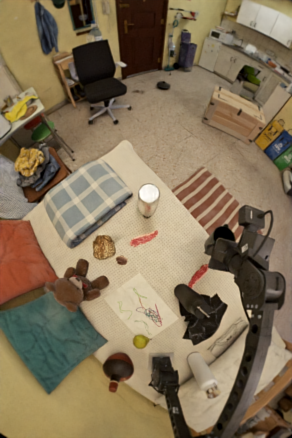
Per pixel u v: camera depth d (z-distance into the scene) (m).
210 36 1.587
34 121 1.098
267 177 1.484
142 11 0.874
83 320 0.478
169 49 1.732
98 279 0.547
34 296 0.536
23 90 1.122
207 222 1.290
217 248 0.354
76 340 0.390
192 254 0.635
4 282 0.321
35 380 0.189
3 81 0.635
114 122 1.599
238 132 1.561
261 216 0.272
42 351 0.278
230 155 1.541
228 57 1.727
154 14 0.974
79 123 1.641
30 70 0.958
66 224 0.556
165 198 0.707
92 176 0.639
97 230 0.655
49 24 0.521
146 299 0.573
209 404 0.249
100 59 1.073
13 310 0.312
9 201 0.622
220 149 1.559
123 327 0.530
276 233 1.276
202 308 0.340
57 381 0.226
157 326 0.535
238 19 0.894
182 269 0.615
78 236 0.605
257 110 1.292
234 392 0.098
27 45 0.634
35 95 0.829
